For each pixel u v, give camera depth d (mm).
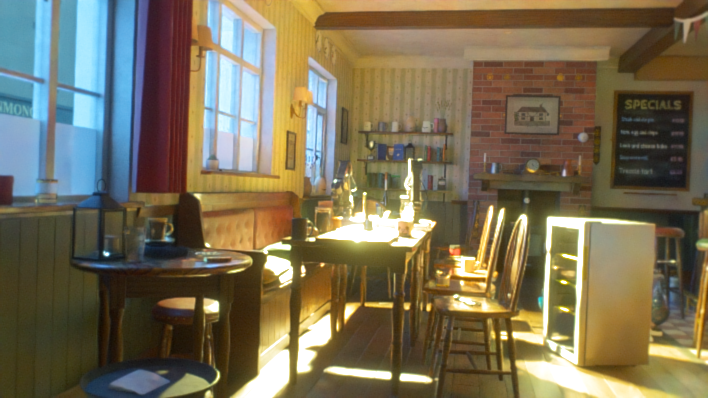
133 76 2873
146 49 2781
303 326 4203
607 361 3639
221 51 4137
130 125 2866
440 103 7900
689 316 5310
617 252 3633
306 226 3089
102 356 2256
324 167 7207
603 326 3632
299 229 3068
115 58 2876
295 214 5226
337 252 3063
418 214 4087
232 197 3918
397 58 7921
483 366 3570
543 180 7006
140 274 1888
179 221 3311
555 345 3910
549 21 5613
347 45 7298
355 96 8105
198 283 2067
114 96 2878
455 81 7863
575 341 3649
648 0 5264
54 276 2375
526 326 4679
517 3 5501
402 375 3342
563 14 5590
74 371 2521
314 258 3085
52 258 2360
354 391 3051
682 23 5250
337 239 2975
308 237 3198
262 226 4453
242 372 3250
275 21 4885
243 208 4160
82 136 2746
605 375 3479
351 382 3189
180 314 2658
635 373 3539
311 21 5894
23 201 2347
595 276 3621
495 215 7295
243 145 4707
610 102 7517
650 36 6140
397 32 6704
